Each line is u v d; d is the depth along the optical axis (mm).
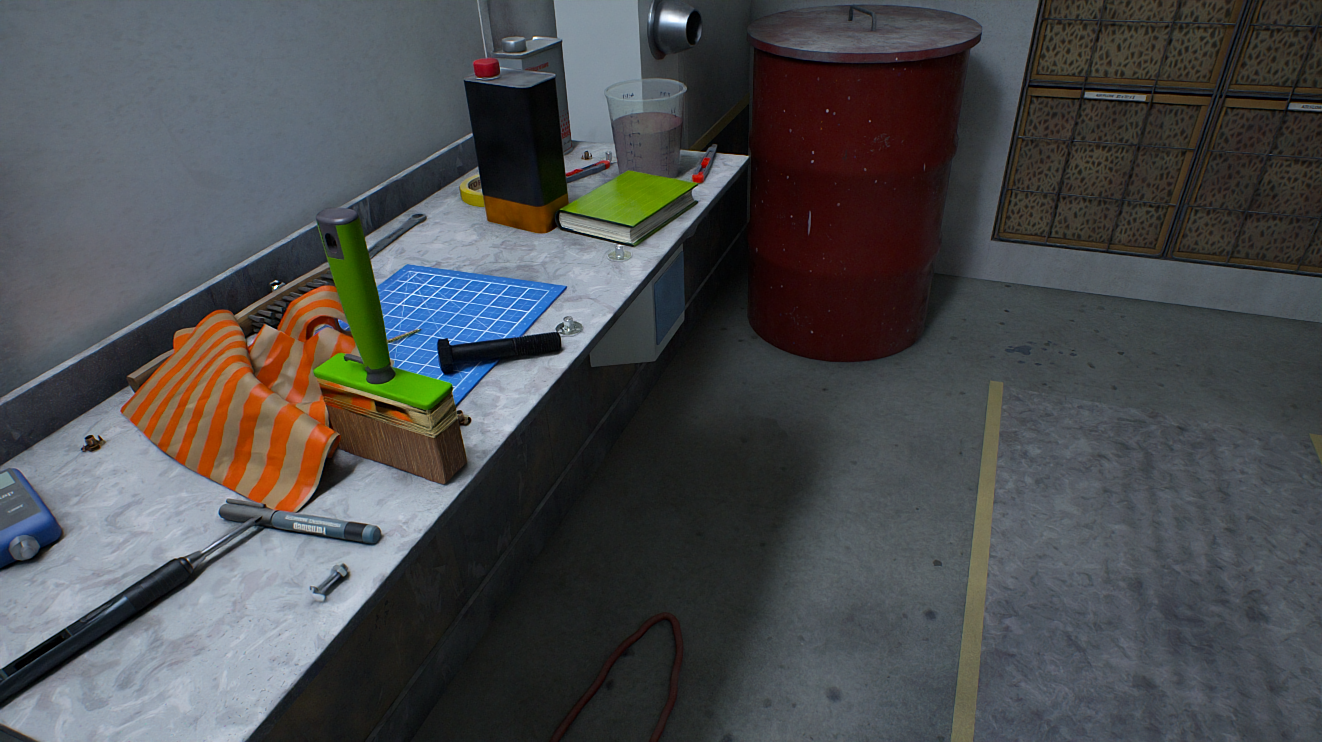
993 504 1904
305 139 1015
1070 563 1746
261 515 637
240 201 942
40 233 746
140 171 824
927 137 2083
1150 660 1541
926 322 2597
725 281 2872
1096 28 2328
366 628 1300
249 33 914
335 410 690
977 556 1773
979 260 2787
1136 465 1995
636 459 2095
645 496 1978
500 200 1097
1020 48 2406
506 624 1676
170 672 533
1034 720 1449
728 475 2029
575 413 1905
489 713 1508
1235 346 2409
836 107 2025
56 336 775
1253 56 2228
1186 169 2420
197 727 499
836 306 2321
